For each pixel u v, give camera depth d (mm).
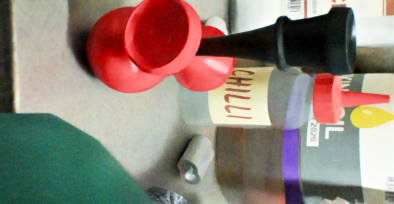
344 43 270
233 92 450
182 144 488
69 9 338
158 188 384
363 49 663
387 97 419
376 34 522
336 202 371
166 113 458
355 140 483
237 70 464
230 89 452
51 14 322
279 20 293
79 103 349
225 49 313
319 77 434
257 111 443
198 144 485
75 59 344
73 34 342
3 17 296
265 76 444
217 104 457
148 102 430
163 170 455
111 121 382
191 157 471
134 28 311
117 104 389
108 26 326
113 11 337
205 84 349
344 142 487
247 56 308
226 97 453
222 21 522
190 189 504
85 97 354
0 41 298
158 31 310
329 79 428
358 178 484
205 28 357
